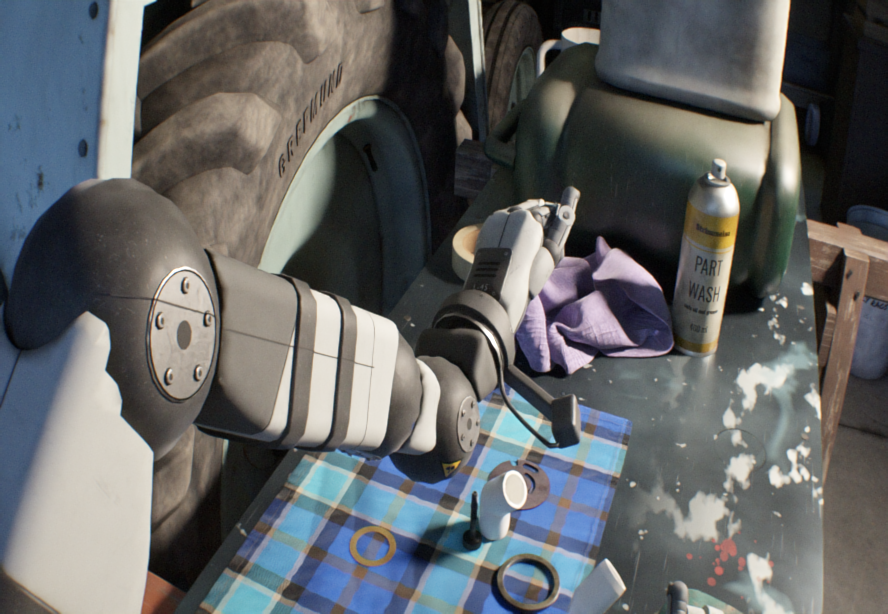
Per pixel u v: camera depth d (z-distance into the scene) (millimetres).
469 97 1623
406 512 717
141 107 809
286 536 685
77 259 247
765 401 862
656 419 834
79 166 580
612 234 1038
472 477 757
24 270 252
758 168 938
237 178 809
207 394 299
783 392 876
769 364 919
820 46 4456
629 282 962
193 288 276
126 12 567
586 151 1012
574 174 1028
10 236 621
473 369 550
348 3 987
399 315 968
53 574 219
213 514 866
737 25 945
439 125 1418
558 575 660
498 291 599
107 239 254
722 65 972
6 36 594
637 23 993
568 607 638
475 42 1493
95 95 565
